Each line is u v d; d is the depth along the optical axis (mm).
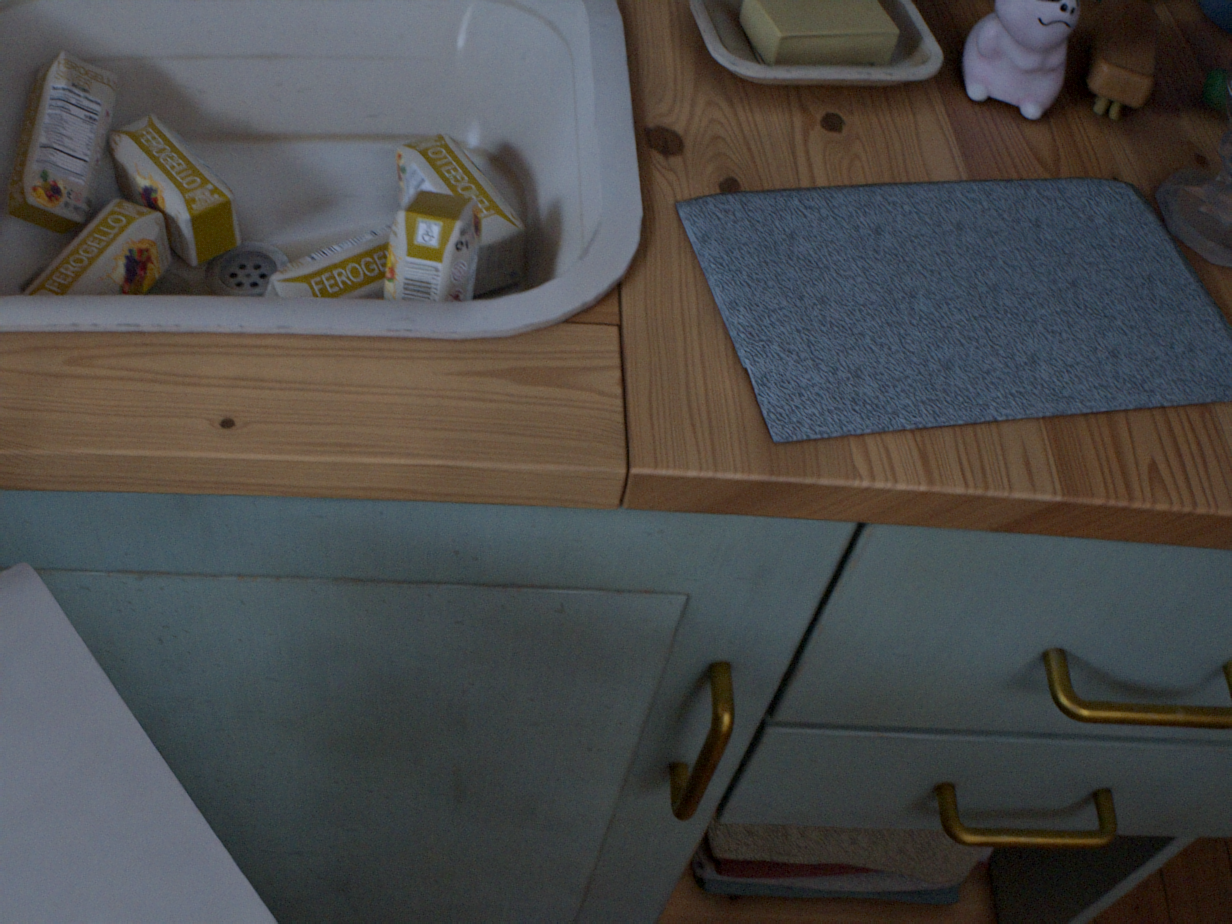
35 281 686
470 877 959
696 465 529
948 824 777
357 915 1046
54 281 685
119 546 611
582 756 776
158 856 420
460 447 533
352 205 780
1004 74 633
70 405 546
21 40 749
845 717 721
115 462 539
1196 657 642
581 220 632
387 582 625
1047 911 1109
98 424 541
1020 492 524
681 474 528
